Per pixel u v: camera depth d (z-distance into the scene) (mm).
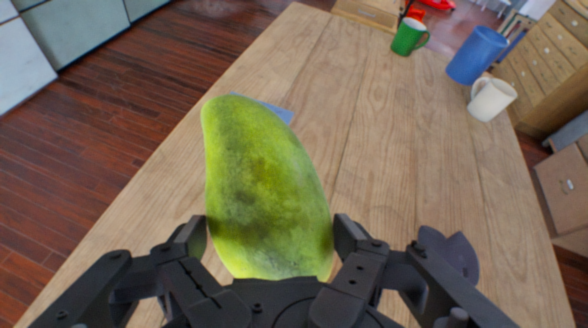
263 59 641
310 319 60
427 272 91
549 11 2048
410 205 459
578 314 1178
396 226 428
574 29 1728
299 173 140
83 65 1584
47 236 972
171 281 75
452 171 531
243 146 143
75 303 69
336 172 472
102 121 1351
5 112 1245
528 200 525
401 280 107
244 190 133
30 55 1262
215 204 141
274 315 71
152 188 390
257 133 147
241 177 136
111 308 92
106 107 1413
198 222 133
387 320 69
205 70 1751
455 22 3404
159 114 1450
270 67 625
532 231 476
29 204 1028
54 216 1022
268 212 128
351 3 1736
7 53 1156
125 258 94
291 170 139
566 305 394
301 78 620
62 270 302
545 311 382
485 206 492
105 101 1438
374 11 1725
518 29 2326
